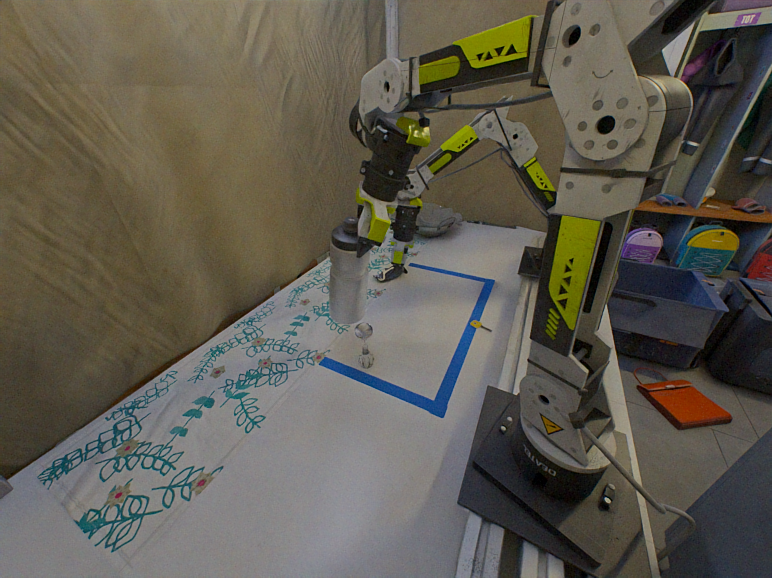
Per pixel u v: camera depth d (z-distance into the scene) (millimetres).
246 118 664
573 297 257
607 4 184
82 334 491
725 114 2311
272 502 402
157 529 381
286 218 830
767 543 615
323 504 398
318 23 789
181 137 562
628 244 2496
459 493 364
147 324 577
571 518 327
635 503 351
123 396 627
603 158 209
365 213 429
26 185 408
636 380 1548
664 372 1587
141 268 543
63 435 489
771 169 2133
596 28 191
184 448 468
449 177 1241
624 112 193
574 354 335
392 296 809
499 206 1192
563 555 313
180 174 581
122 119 478
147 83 506
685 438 1288
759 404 1416
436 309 753
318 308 771
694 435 1298
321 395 544
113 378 543
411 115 1178
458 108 367
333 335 681
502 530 337
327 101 879
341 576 338
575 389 290
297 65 767
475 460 381
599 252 287
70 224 453
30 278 426
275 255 830
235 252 705
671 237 2686
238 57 618
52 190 429
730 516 715
